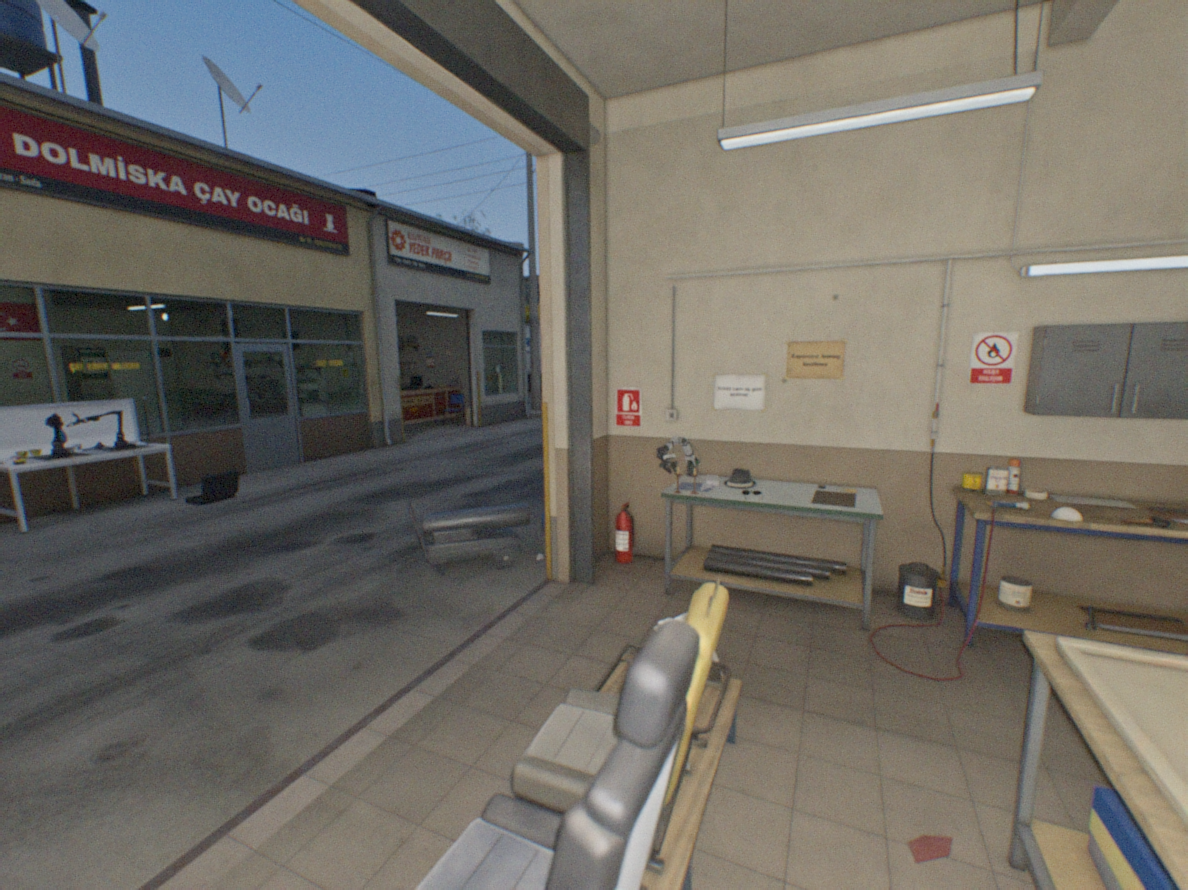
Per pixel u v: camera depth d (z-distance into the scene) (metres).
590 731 1.876
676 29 3.434
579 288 3.954
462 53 2.546
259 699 2.871
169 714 2.757
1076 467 3.489
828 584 3.808
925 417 3.793
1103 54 3.141
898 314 3.764
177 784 2.301
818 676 3.025
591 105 4.155
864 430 3.966
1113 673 1.556
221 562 4.824
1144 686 1.495
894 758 2.407
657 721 0.928
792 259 3.986
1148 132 3.114
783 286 4.040
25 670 3.167
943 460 3.789
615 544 4.966
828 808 2.145
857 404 3.958
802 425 4.137
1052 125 3.280
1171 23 3.010
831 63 3.697
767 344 4.150
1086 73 3.183
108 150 6.643
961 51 3.403
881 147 3.654
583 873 0.892
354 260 10.110
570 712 1.977
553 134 3.484
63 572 4.637
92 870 1.916
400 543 5.276
